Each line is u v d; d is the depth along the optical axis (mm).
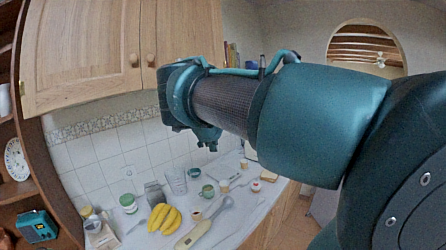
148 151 794
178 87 154
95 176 565
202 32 598
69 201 420
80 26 246
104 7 282
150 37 436
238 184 861
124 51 382
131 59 382
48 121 365
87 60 299
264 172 911
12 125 183
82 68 293
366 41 1648
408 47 396
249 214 605
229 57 930
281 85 69
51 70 213
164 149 872
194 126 183
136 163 743
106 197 607
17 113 149
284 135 65
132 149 720
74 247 285
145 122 762
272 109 70
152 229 483
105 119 593
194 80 148
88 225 360
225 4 1058
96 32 294
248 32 1351
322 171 52
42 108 209
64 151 435
